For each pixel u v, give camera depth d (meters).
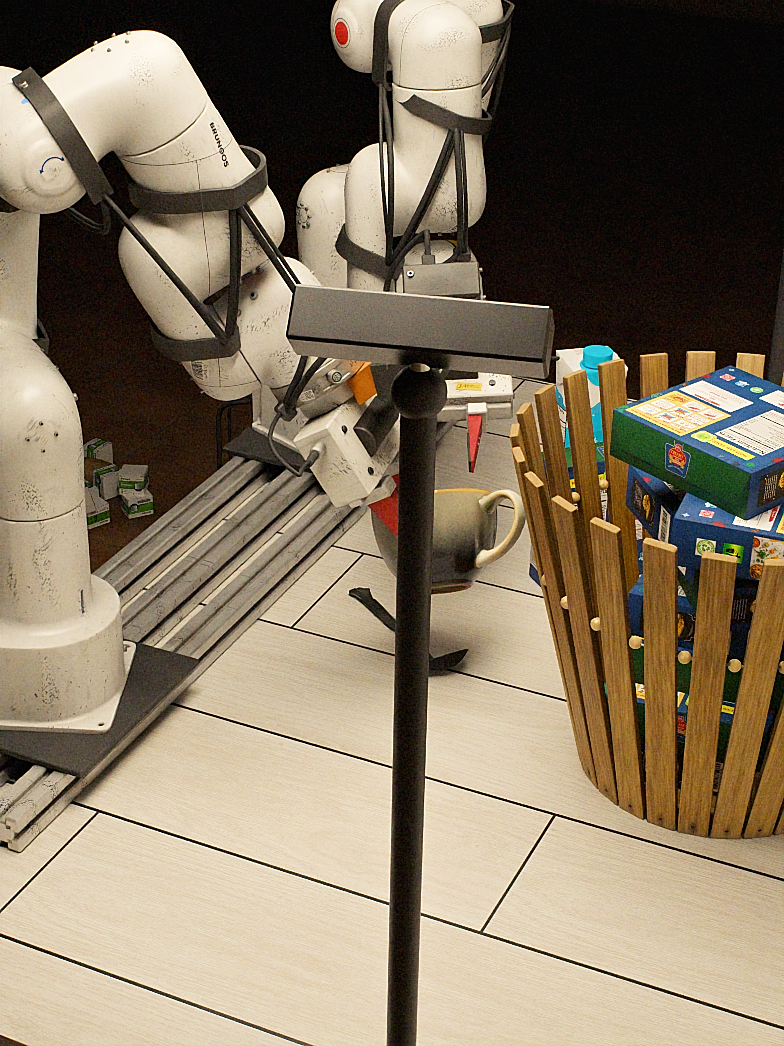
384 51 1.597
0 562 1.396
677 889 1.334
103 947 1.270
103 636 1.429
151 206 1.321
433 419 0.888
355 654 1.605
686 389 1.351
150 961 1.258
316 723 1.512
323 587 1.705
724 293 4.686
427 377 0.876
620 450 1.326
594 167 5.592
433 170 1.598
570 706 1.427
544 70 6.586
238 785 1.436
